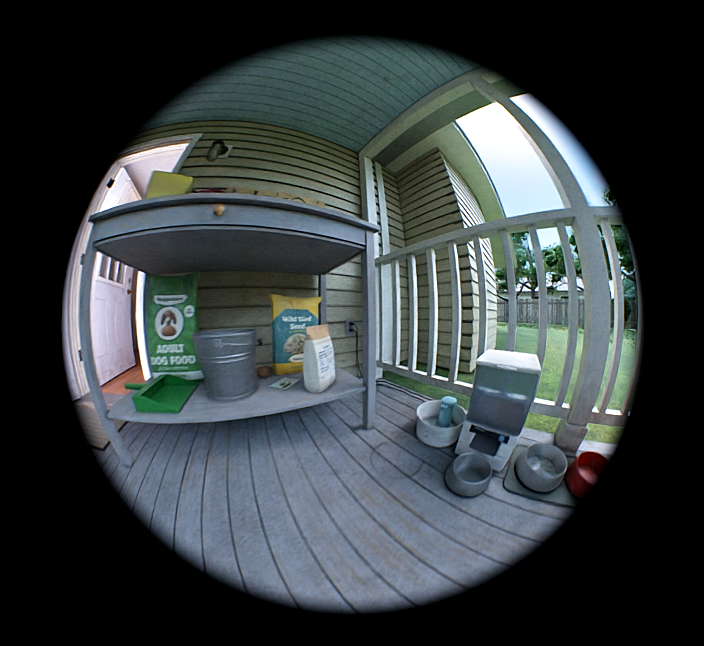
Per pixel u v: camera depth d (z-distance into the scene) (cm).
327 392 58.0
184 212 24.1
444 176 109.6
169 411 26.3
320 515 23.5
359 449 51.4
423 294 155.4
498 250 345.8
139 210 13.6
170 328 44.2
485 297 56.5
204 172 51.2
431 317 81.4
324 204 101.6
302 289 101.3
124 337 65.0
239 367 46.0
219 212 28.8
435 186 122.0
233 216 33.1
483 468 28.4
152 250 26.2
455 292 68.8
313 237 48.2
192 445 35.2
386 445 52.8
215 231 32.4
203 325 67.9
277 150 76.0
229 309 77.1
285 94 37.1
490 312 162.1
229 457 37.1
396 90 38.1
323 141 95.4
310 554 11.6
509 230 43.2
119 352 54.3
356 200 119.3
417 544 13.1
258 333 86.9
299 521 20.7
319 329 64.7
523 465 20.7
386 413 76.1
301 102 48.7
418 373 89.0
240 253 51.9
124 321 65.9
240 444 45.6
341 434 60.7
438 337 143.8
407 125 67.5
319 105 54.8
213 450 37.4
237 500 21.7
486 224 48.3
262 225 38.4
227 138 50.2
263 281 86.6
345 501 28.7
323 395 55.5
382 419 71.1
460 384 67.0
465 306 119.0
